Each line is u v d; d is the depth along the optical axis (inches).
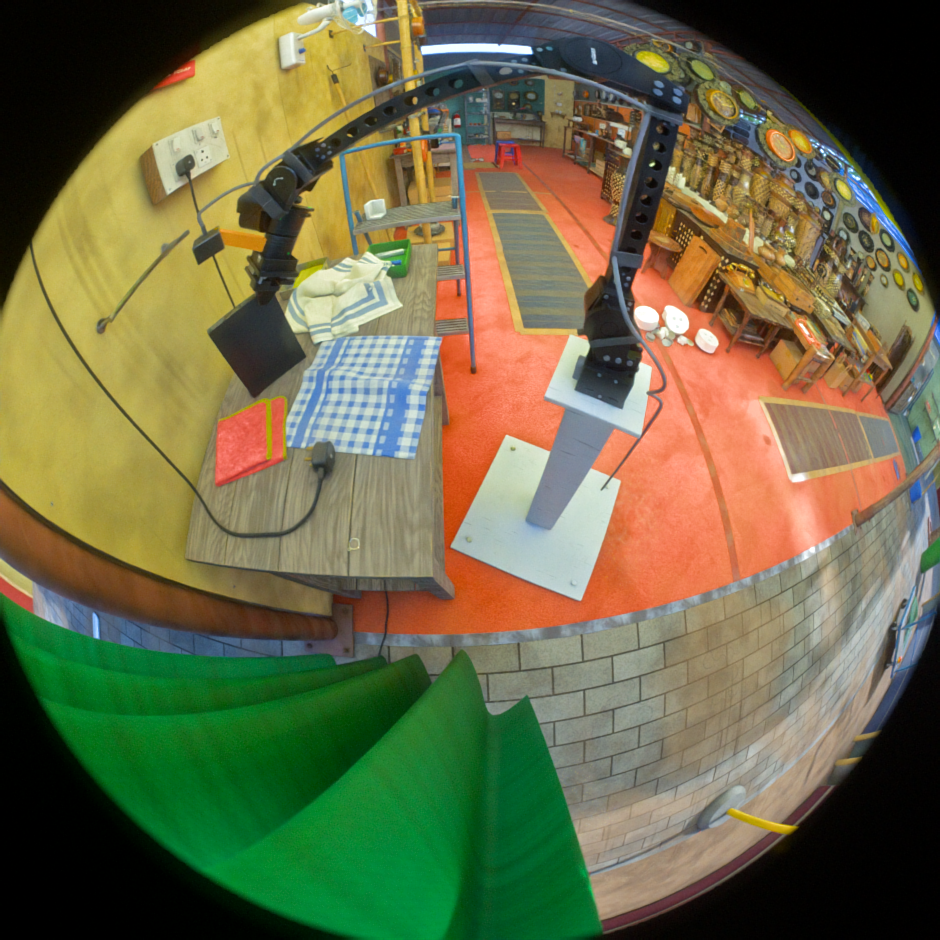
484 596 43.81
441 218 38.73
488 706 36.61
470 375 60.54
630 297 14.85
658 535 46.08
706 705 32.07
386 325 23.76
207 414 21.20
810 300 43.83
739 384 59.52
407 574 15.85
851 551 37.19
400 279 26.70
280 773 5.30
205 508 17.15
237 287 23.02
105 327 8.62
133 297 10.57
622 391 19.74
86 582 6.77
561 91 127.14
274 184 10.17
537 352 62.78
